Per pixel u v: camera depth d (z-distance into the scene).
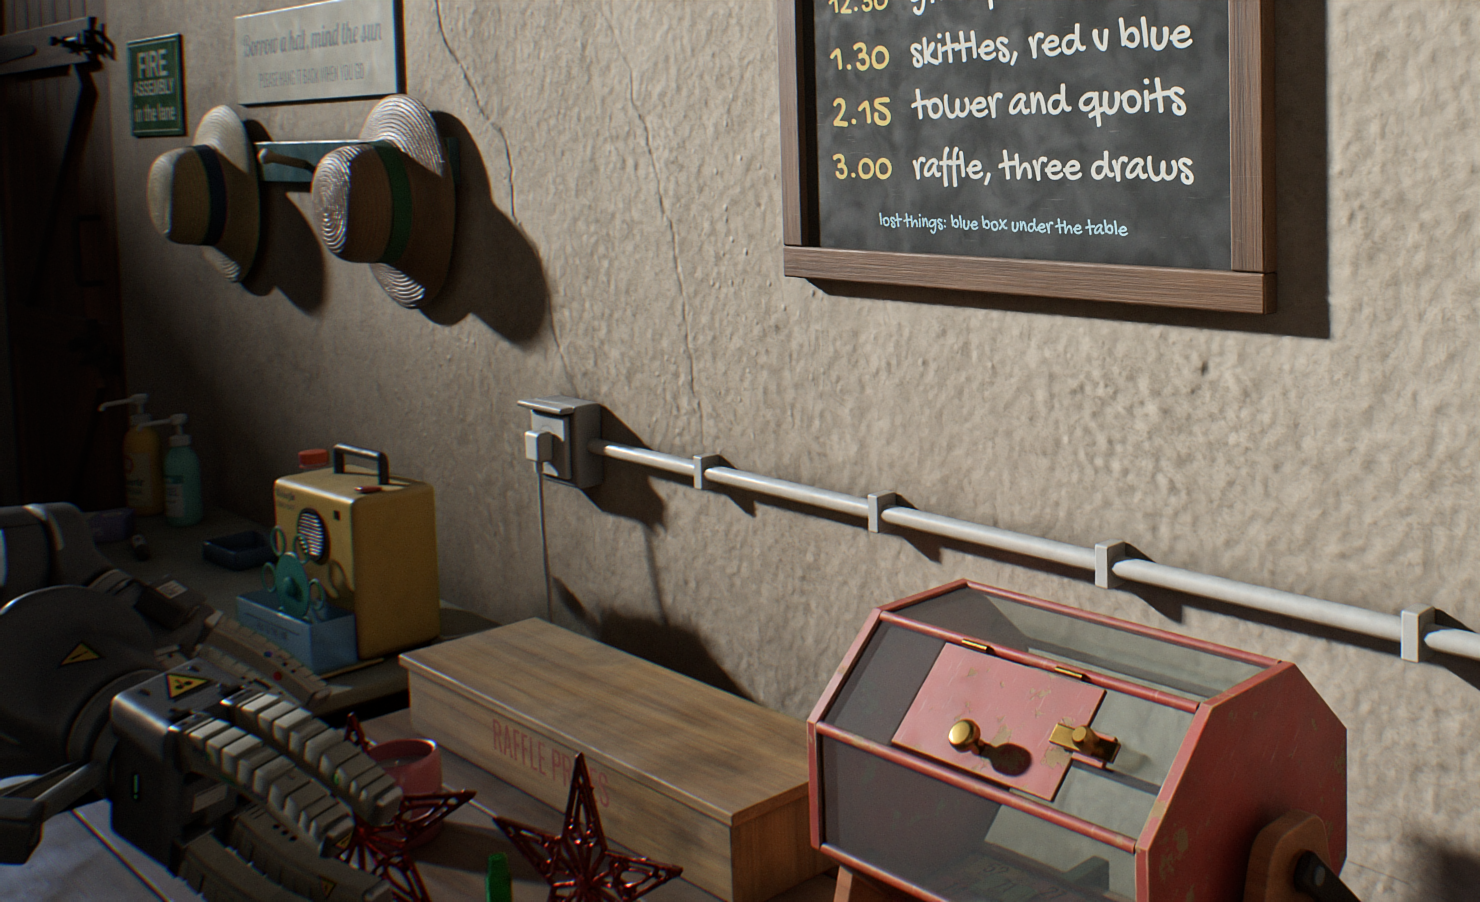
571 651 1.656
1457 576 1.147
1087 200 1.352
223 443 2.828
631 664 1.613
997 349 1.455
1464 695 1.149
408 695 1.970
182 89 2.856
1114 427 1.364
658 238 1.822
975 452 1.484
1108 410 1.367
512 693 1.530
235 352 2.758
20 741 0.782
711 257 1.753
